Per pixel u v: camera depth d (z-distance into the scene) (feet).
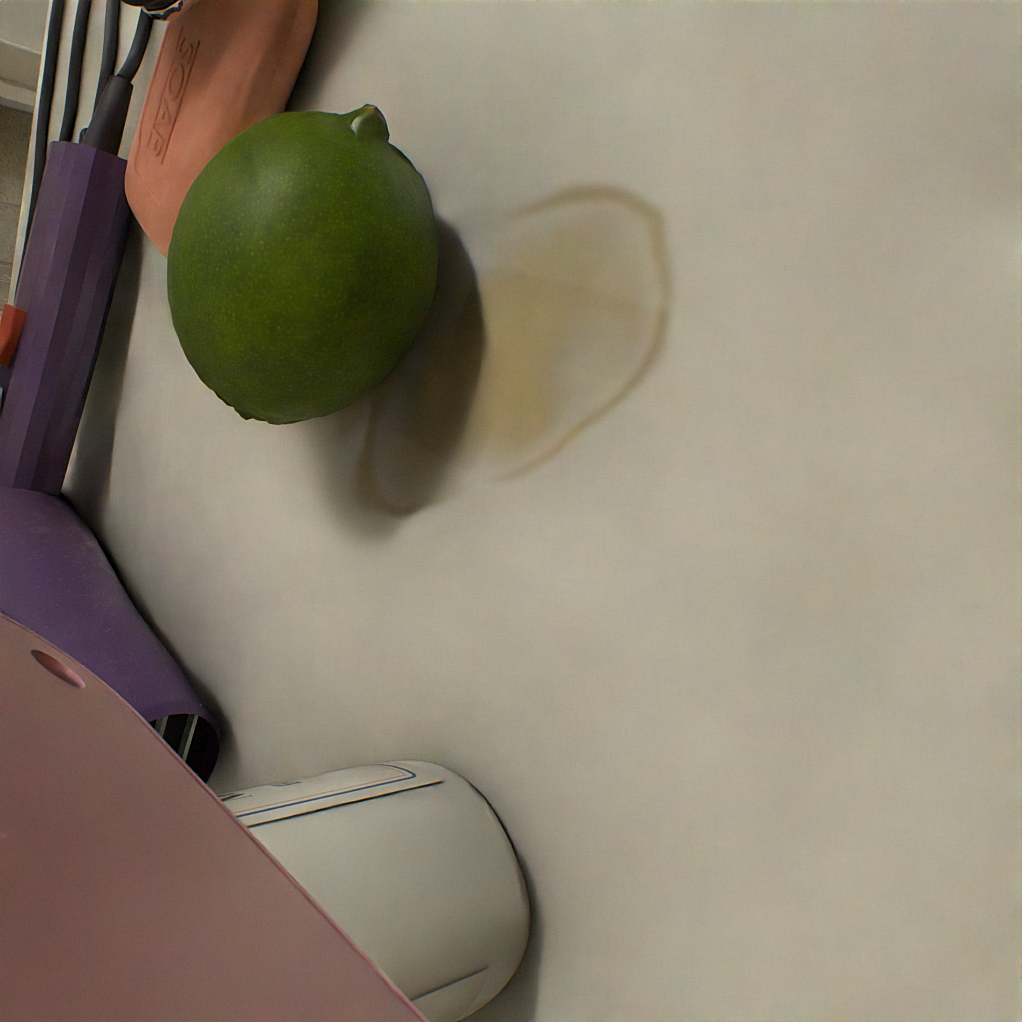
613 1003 0.512
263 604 0.847
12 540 1.022
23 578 0.972
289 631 0.808
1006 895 0.357
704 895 0.466
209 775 0.912
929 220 0.383
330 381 0.582
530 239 0.573
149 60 1.094
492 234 0.601
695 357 0.475
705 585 0.468
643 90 0.504
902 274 0.392
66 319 1.080
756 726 0.444
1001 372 0.361
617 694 0.513
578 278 0.538
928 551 0.382
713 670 0.464
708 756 0.465
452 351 0.633
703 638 0.469
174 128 0.841
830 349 0.417
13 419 1.102
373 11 0.716
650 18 0.501
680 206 0.483
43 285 1.071
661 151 0.494
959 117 0.375
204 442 0.955
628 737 0.506
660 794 0.489
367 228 0.531
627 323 0.511
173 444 1.021
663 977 0.485
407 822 0.534
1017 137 0.358
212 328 0.573
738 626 0.453
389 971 0.476
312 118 0.571
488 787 0.597
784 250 0.436
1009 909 0.356
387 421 0.693
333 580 0.751
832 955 0.412
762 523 0.443
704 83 0.472
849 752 0.407
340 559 0.743
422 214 0.564
